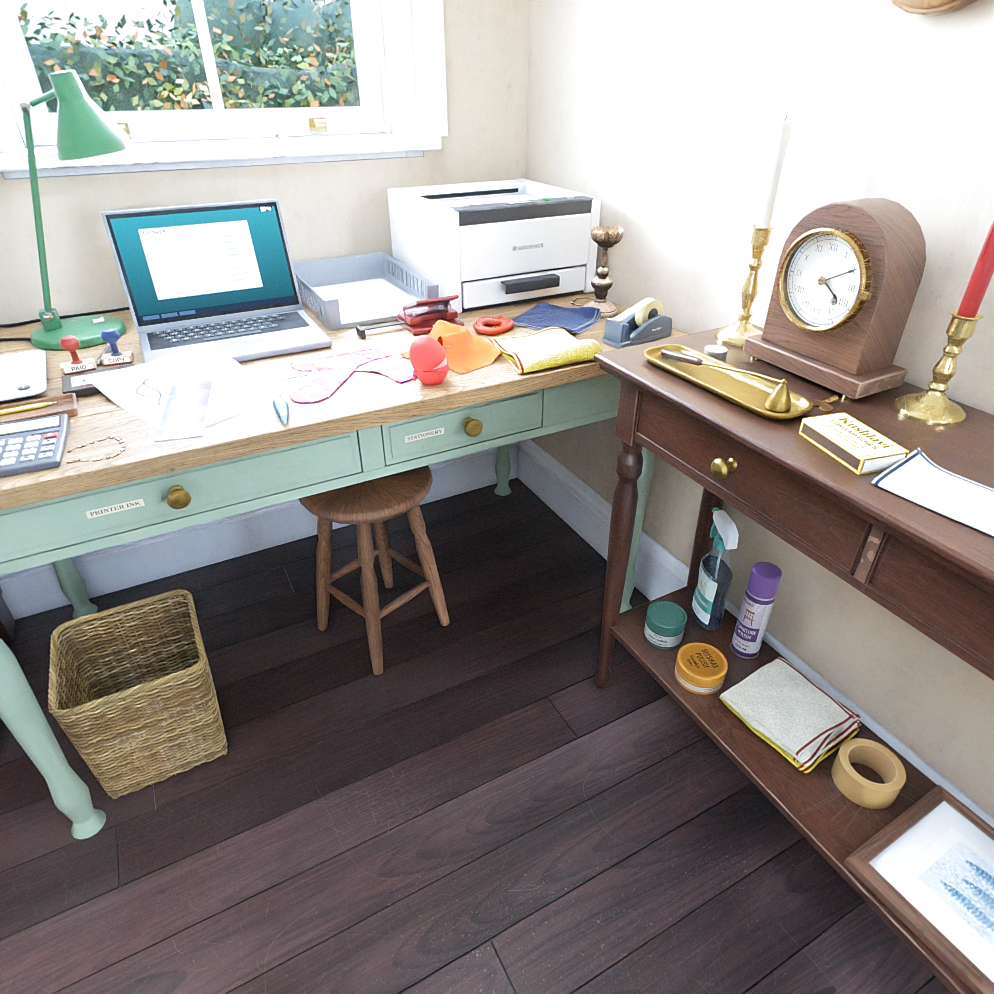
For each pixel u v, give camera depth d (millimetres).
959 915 927
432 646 1639
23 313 1425
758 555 1410
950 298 942
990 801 1088
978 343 925
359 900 1138
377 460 1144
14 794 1303
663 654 1350
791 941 1086
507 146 1754
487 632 1680
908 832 1025
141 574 1822
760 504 933
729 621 1432
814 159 1067
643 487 1514
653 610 1370
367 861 1194
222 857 1200
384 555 1725
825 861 1196
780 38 1065
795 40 1044
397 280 1637
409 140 1601
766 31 1083
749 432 879
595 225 1513
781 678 1262
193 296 1334
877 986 1033
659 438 1093
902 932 918
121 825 1250
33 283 1408
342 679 1550
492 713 1469
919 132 921
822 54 1012
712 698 1256
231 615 1730
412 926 1104
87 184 1370
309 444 1069
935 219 932
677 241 1380
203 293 1341
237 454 976
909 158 941
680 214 1353
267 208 1363
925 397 915
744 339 1148
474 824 1253
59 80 1119
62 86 1124
